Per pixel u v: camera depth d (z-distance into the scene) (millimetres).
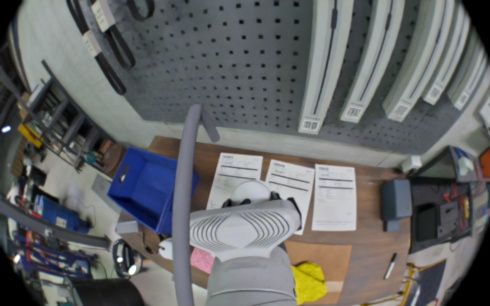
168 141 865
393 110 241
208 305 58
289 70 329
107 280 722
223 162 730
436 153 310
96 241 1072
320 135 497
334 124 431
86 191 1798
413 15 76
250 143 708
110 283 673
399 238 341
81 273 774
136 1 206
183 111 585
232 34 283
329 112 398
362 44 204
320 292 331
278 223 89
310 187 596
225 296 61
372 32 156
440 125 204
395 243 338
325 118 423
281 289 66
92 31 262
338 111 383
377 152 492
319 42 203
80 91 678
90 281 502
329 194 561
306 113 358
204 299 922
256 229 93
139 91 531
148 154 646
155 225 503
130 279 1003
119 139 1357
